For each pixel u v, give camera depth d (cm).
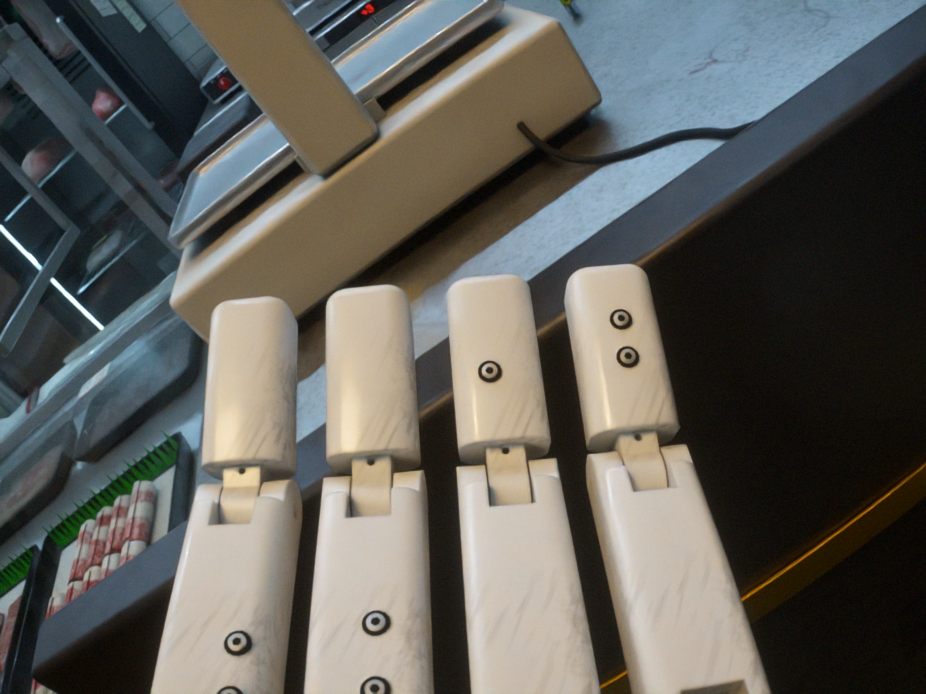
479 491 10.1
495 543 9.4
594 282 11.7
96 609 29.2
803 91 26.4
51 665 28.5
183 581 9.2
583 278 11.8
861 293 28.1
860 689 49.5
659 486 10.4
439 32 55.5
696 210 25.2
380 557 9.4
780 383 29.4
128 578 29.5
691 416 29.0
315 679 8.0
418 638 8.5
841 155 24.5
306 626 30.1
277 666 8.8
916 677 52.5
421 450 26.6
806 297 27.4
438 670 33.7
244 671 8.1
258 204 60.5
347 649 8.3
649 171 48.2
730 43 54.8
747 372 28.6
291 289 57.9
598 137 55.7
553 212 51.5
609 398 10.8
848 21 47.3
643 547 9.2
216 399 11.1
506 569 9.1
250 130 75.1
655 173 47.6
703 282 25.8
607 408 10.8
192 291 56.1
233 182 63.1
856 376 30.4
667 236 25.1
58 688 29.2
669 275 25.3
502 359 11.2
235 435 10.8
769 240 25.6
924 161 25.5
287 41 48.5
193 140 84.6
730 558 34.7
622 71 62.1
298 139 52.2
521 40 52.6
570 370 26.4
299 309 58.9
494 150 56.1
